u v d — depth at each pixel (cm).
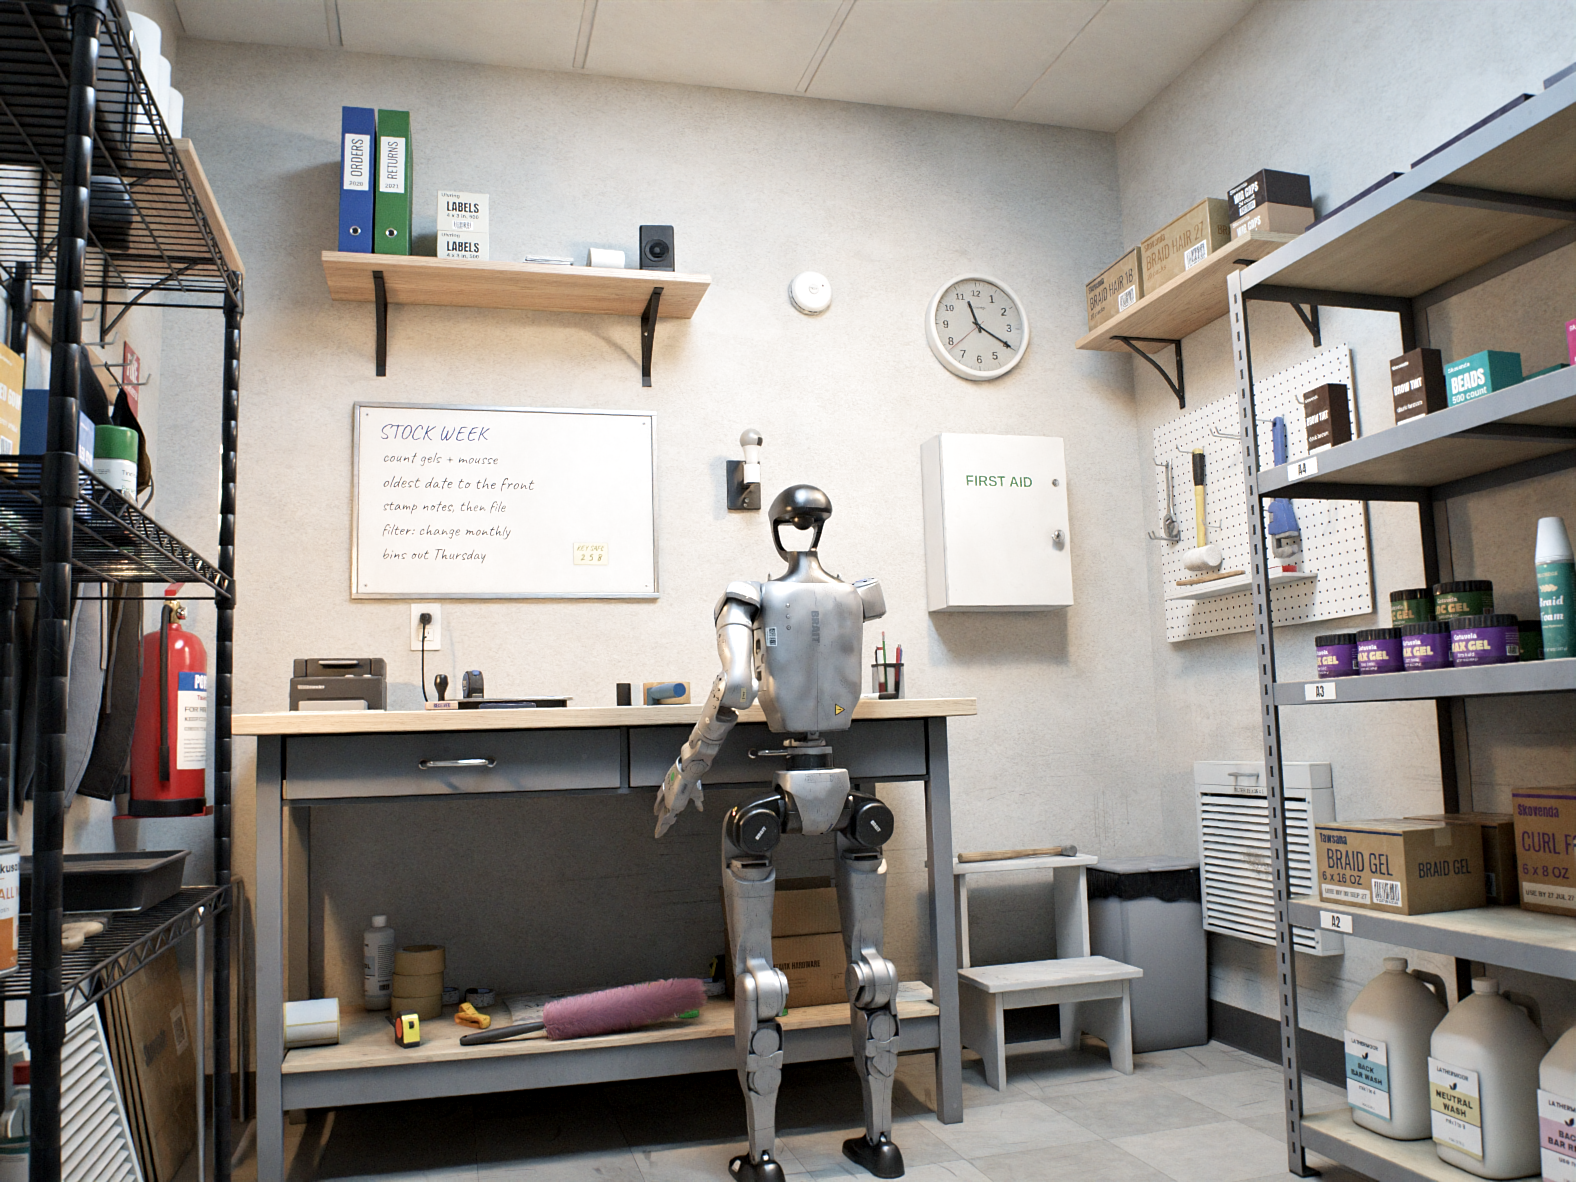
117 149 148.3
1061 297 357.6
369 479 299.2
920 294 345.7
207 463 290.6
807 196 340.1
